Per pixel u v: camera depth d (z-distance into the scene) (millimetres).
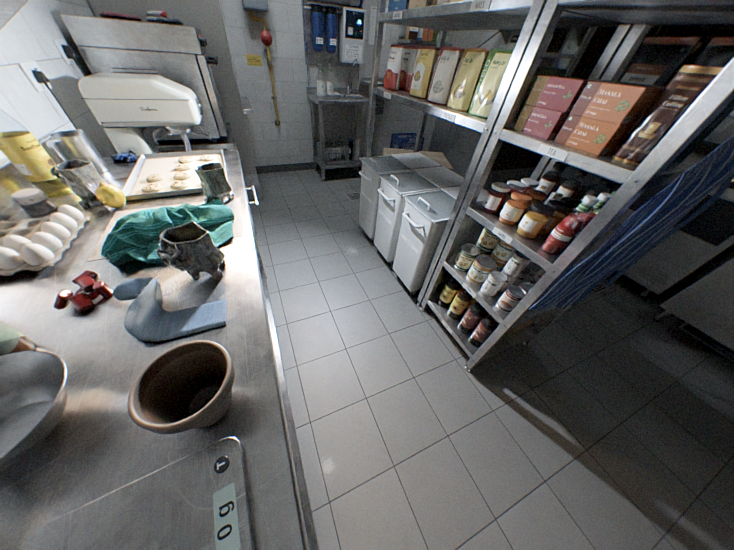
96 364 400
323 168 3023
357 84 2960
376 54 1489
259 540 271
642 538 920
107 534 255
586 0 605
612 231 1012
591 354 1501
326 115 3056
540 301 850
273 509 289
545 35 702
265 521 282
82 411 350
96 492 290
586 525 936
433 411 1200
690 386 1387
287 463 322
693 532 941
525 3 723
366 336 1490
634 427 1207
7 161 719
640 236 662
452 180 1628
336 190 2986
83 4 1400
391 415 1175
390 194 1587
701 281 1457
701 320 1490
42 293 497
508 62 869
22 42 902
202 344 338
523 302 945
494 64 907
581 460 1090
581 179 3860
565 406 1260
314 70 2707
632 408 1275
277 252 2030
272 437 342
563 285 782
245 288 543
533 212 907
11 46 850
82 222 654
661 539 921
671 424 1229
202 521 266
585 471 1061
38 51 970
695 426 1229
